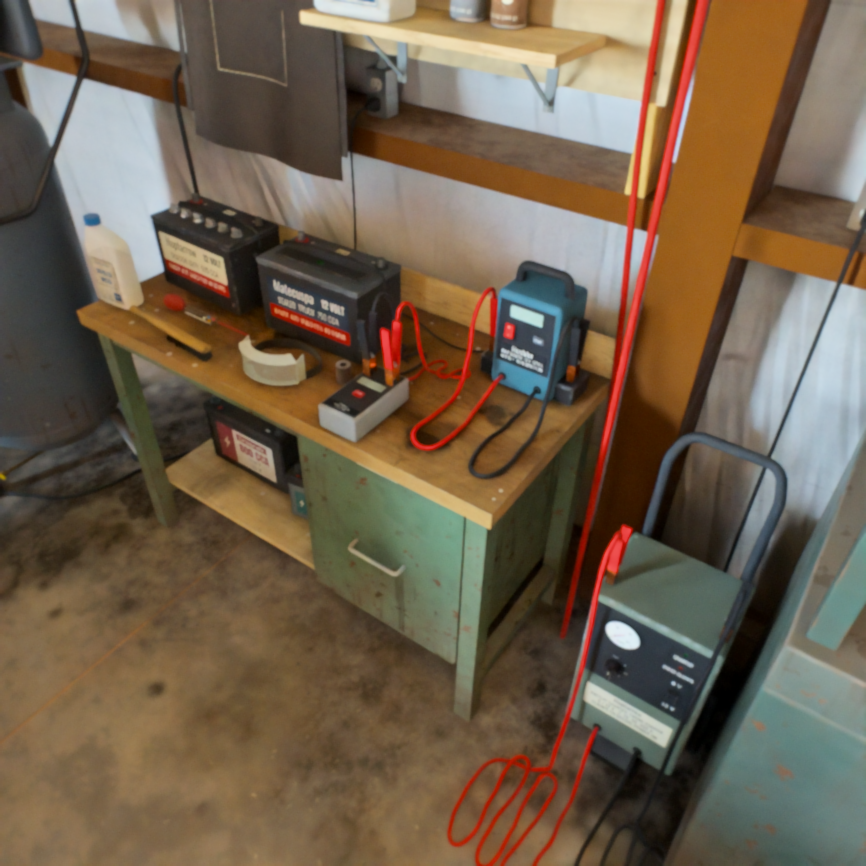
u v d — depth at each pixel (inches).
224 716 75.08
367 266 66.41
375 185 83.35
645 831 67.18
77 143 112.55
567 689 78.04
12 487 100.21
